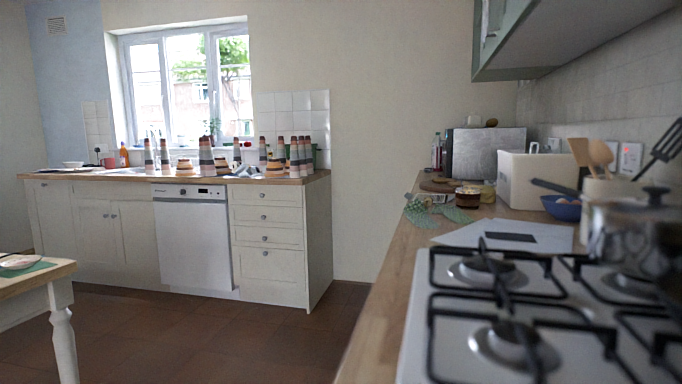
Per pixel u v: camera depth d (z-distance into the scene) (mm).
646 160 854
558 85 1480
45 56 3212
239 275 2366
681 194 731
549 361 398
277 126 2724
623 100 965
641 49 886
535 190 1163
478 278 620
